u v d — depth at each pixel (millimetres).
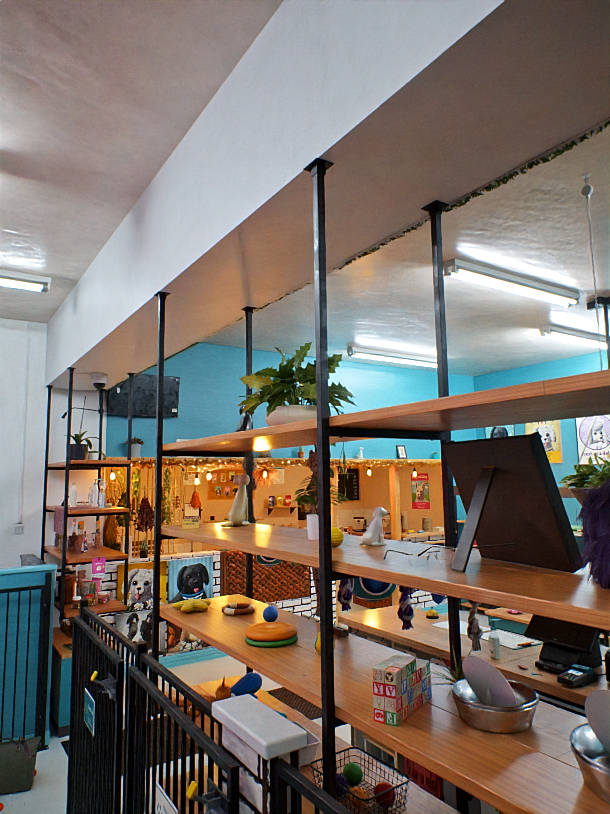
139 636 5617
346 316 5420
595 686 2506
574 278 4464
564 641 2712
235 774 1472
